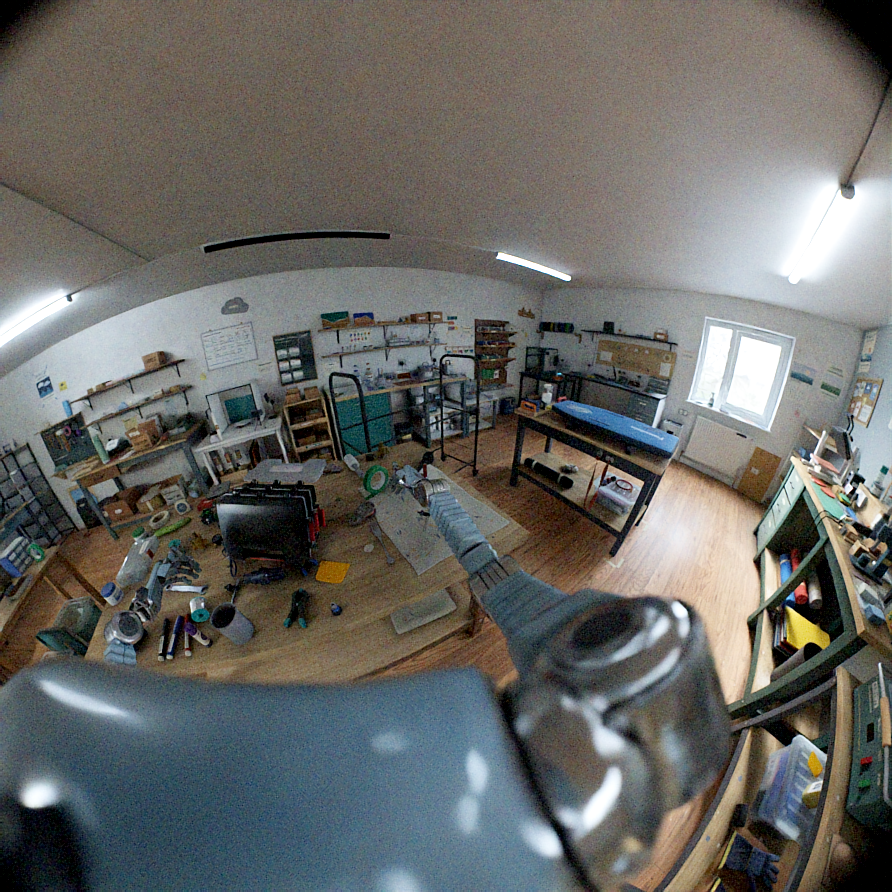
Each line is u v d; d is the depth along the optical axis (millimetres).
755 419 1554
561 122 377
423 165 753
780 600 478
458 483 1055
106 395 1453
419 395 3603
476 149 622
